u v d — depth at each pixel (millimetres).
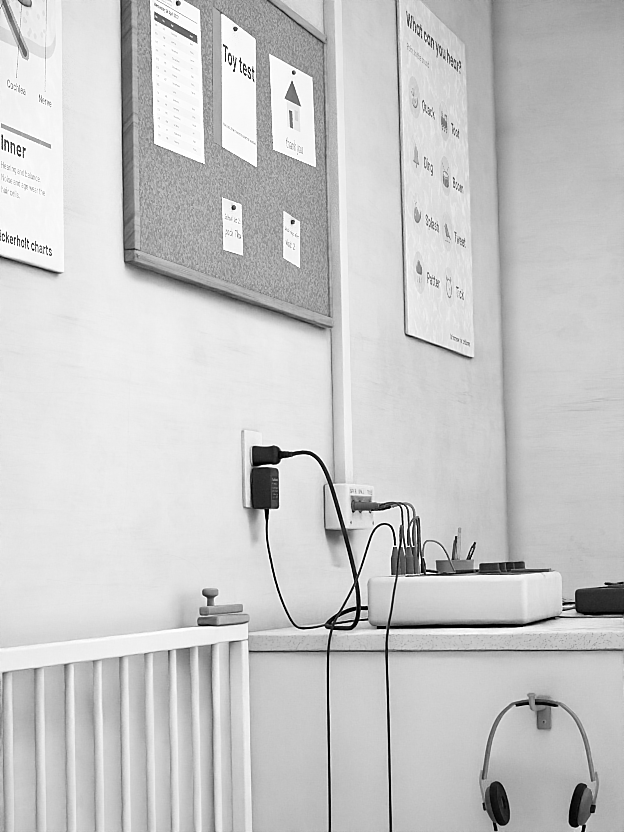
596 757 2428
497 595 2635
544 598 2764
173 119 2474
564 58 4263
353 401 3200
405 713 2521
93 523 2224
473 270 4044
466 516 3889
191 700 2371
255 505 2695
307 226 2971
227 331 2662
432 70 3764
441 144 3803
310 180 2996
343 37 3242
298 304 2913
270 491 2691
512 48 4307
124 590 2297
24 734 2037
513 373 4258
